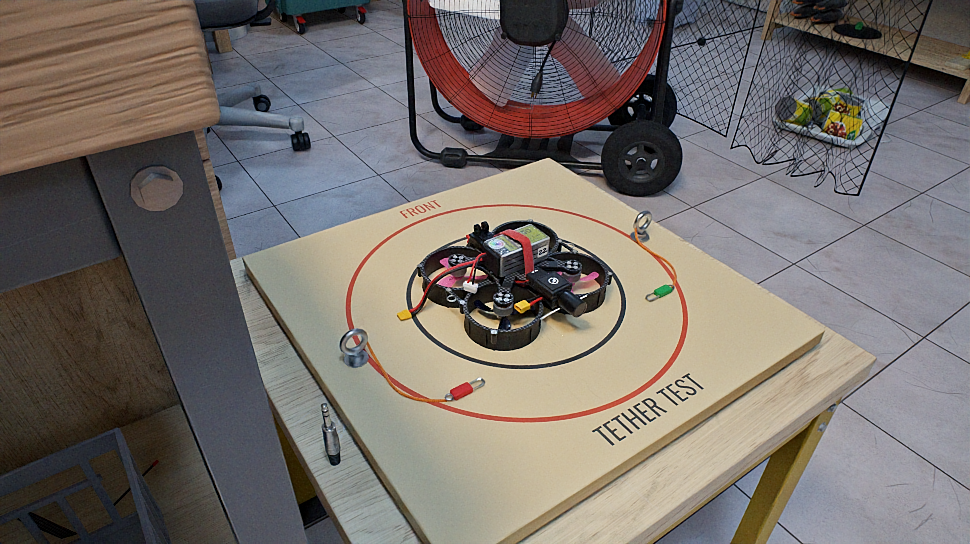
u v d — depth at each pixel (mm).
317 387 572
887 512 976
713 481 501
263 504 234
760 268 1483
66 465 640
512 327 600
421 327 598
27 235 148
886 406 1149
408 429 503
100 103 118
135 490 598
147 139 127
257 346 613
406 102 2251
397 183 1787
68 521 734
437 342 582
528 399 529
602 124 2118
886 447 1075
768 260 1509
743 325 605
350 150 1948
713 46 2798
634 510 476
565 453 486
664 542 936
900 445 1079
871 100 2229
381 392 533
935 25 2636
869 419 1124
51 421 797
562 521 469
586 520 469
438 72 1795
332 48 2720
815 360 605
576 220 750
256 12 1656
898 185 1811
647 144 1646
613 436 499
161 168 151
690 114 2194
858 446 1077
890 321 1337
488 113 1853
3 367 729
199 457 809
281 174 1823
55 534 718
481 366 559
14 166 116
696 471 504
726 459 513
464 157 1829
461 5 1708
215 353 188
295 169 1848
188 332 179
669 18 1560
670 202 1719
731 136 2056
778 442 555
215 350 188
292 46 2739
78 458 644
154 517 688
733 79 2473
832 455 1062
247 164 1870
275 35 2862
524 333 571
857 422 1119
